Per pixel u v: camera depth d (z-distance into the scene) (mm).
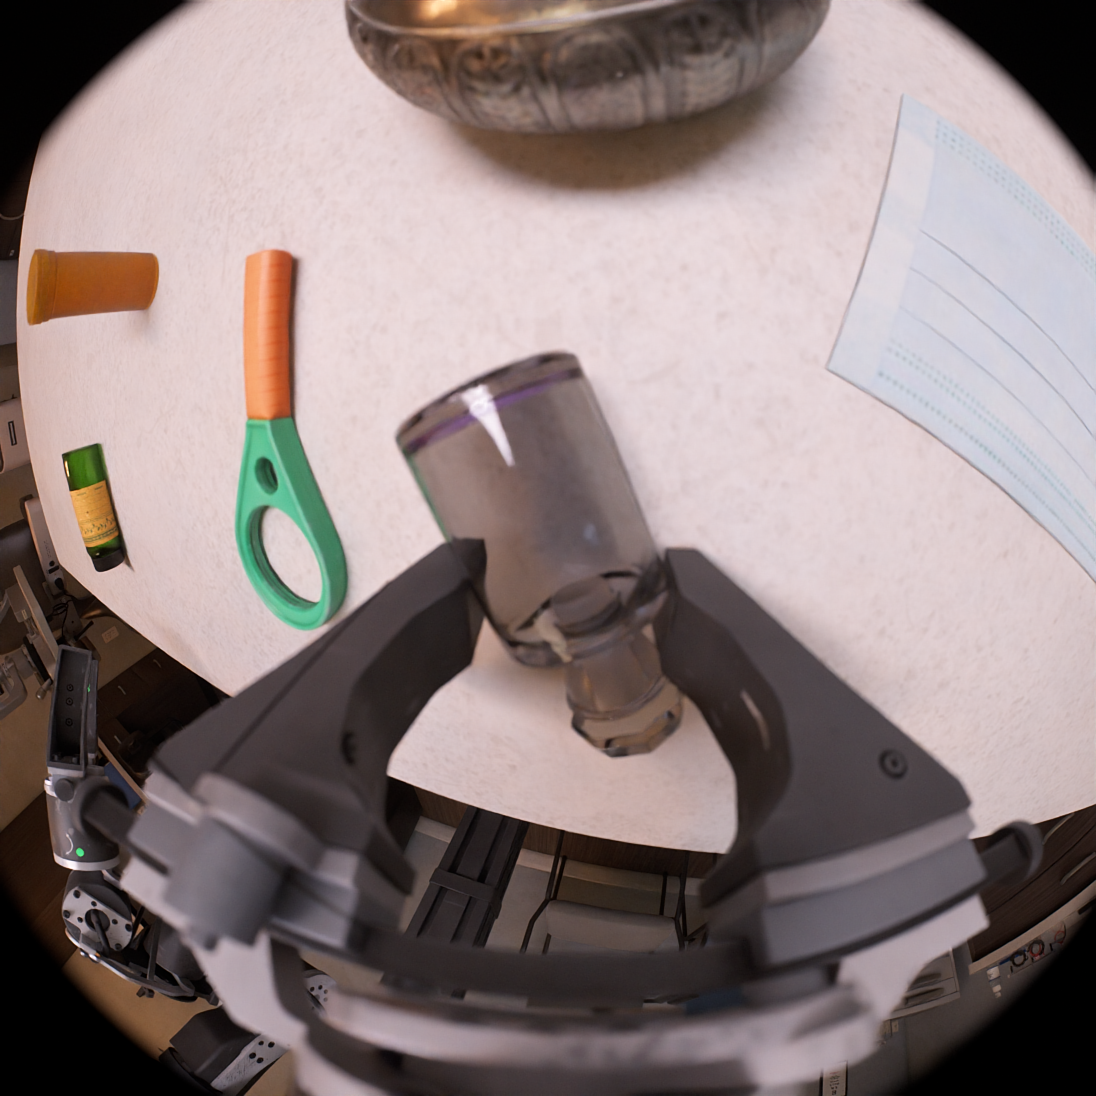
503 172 83
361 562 146
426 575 90
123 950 92
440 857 1630
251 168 92
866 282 70
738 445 98
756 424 95
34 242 144
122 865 981
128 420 165
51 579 680
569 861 1648
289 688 58
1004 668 94
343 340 113
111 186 103
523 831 384
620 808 167
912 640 103
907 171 53
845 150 58
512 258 93
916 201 56
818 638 112
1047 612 81
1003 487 75
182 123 83
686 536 111
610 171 78
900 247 63
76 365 170
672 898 1441
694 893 1447
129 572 236
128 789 1079
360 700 63
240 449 143
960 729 108
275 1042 127
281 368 114
